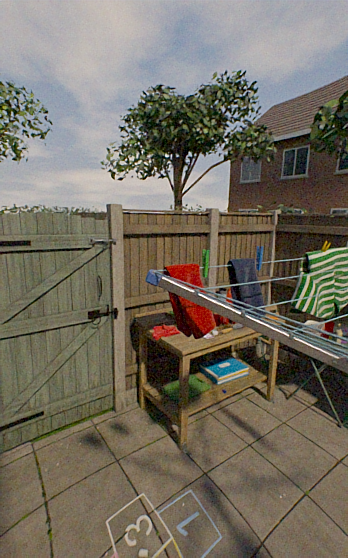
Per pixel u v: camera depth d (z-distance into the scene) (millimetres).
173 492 1979
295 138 12351
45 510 1907
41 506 1930
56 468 2155
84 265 2340
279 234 3618
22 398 2227
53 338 2301
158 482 2045
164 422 2619
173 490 1992
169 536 1754
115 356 2615
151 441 2401
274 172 13301
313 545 1794
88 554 1707
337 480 2147
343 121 4666
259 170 13882
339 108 5035
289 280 3526
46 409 2347
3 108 10050
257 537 1780
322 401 2977
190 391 2618
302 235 3377
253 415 2738
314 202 11979
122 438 2426
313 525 1873
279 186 13171
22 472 2146
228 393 2650
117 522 1818
